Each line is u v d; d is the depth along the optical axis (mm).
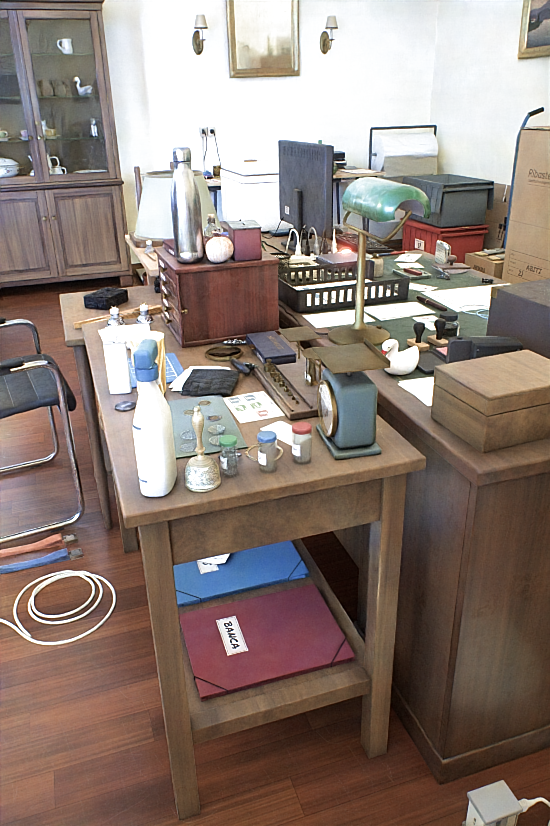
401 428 1280
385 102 5644
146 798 1349
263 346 1547
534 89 4560
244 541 1086
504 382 1072
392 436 1168
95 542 2146
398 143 5413
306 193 2593
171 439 1011
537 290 1391
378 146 5456
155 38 4918
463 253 4856
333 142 5643
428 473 1205
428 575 1268
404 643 1425
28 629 1795
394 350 1350
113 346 1325
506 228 4656
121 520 2038
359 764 1406
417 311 1770
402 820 1294
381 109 5657
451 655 1230
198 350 1601
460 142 5456
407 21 5432
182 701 1177
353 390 1058
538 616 1241
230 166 3186
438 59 5567
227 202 3319
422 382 1329
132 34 4862
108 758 1434
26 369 1959
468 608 1169
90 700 1575
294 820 1300
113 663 1678
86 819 1312
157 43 4935
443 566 1206
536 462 1041
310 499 1094
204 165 5384
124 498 1006
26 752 1452
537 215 3855
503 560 1146
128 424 1239
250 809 1322
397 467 1085
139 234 1969
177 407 1295
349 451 1101
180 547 1051
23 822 1310
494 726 1342
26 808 1336
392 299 1866
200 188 1937
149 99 5070
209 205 1970
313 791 1353
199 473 1005
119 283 5273
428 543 1247
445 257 2191
